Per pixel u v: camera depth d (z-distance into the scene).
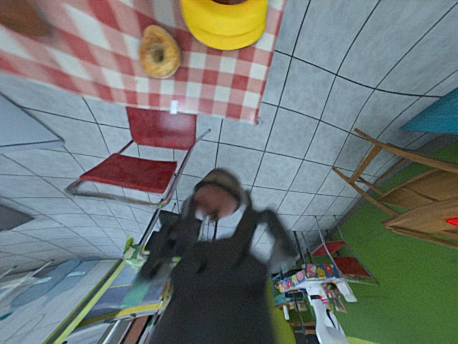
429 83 0.936
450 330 1.111
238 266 0.092
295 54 0.815
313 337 2.005
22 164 1.272
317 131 1.139
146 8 0.225
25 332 2.231
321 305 1.272
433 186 0.772
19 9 0.242
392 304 1.297
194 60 0.270
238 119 0.353
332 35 0.757
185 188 1.463
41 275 2.606
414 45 0.820
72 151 1.191
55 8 0.237
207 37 0.223
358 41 0.779
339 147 1.222
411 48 0.825
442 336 1.136
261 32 0.226
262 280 0.081
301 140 1.188
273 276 3.273
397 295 1.269
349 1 0.701
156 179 0.469
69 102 0.955
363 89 0.925
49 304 2.376
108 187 1.474
